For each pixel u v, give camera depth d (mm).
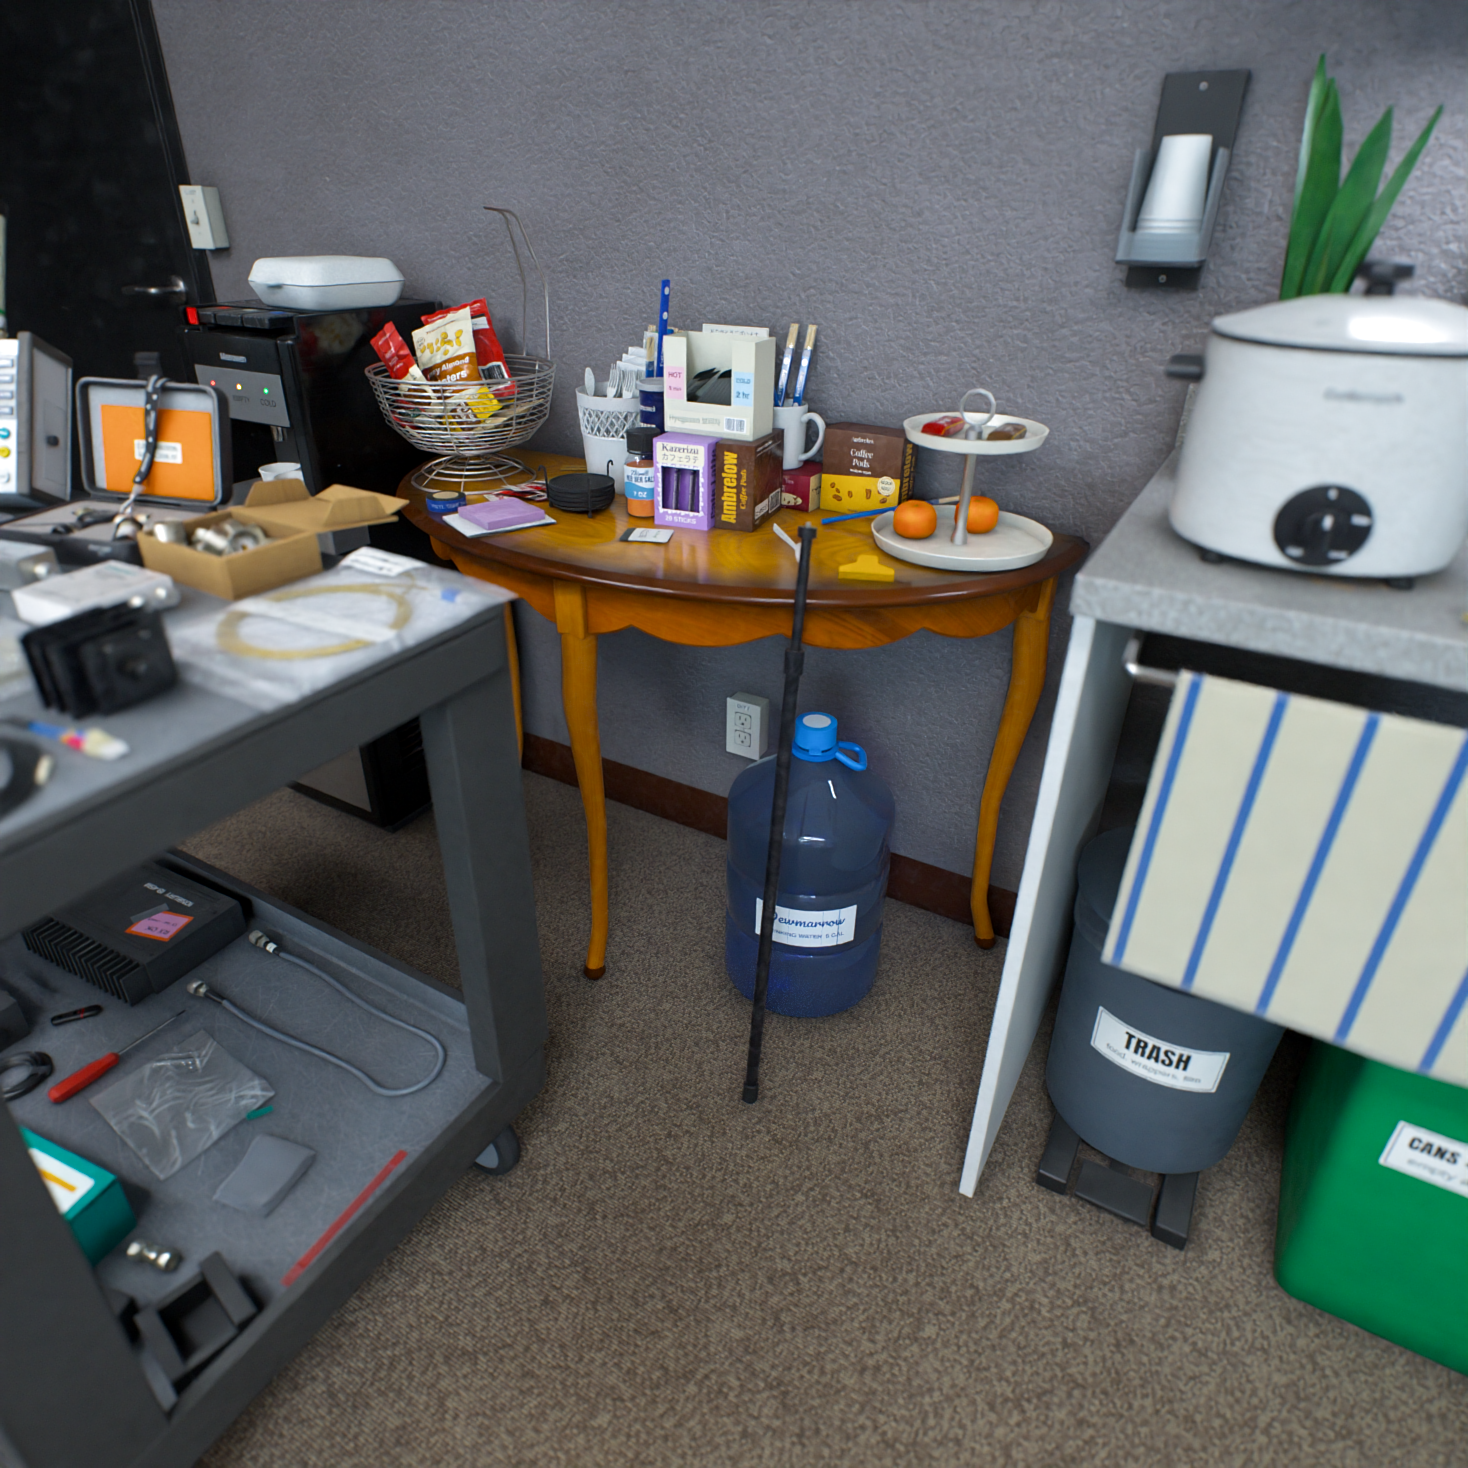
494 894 1069
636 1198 1302
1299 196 1057
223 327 1732
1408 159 970
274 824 2074
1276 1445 1049
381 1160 1141
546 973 1680
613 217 1583
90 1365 761
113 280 2322
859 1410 1076
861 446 1438
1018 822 1661
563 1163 1349
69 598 871
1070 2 1161
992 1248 1244
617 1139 1384
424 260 1820
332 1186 1110
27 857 609
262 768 747
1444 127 1041
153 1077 1246
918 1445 1046
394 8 1633
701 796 2020
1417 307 769
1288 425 785
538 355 1775
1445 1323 1091
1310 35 1065
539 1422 1063
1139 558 886
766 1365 1117
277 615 890
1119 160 1200
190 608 927
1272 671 1353
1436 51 1020
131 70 2003
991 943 1731
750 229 1475
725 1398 1086
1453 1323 1086
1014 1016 1185
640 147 1511
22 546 974
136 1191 1103
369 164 1794
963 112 1265
